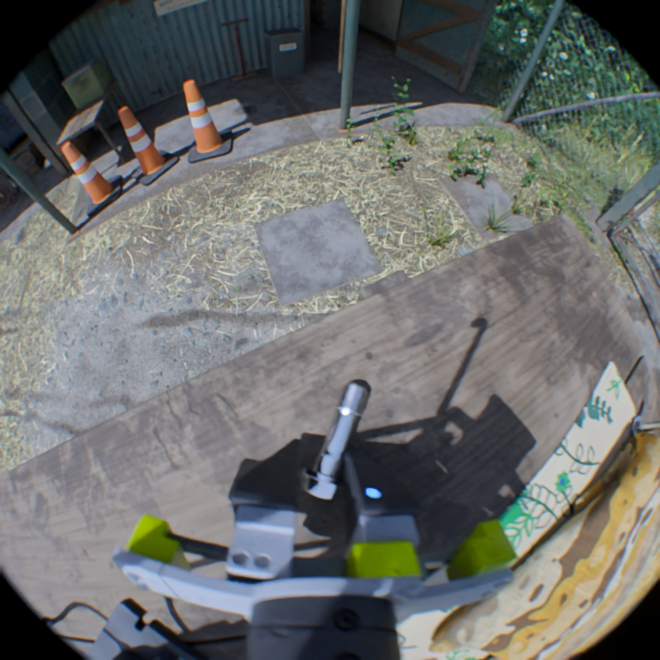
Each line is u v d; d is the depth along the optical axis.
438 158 1.379
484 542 0.086
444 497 0.155
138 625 0.104
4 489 0.125
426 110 1.562
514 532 0.142
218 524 0.145
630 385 0.178
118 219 1.203
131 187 1.273
